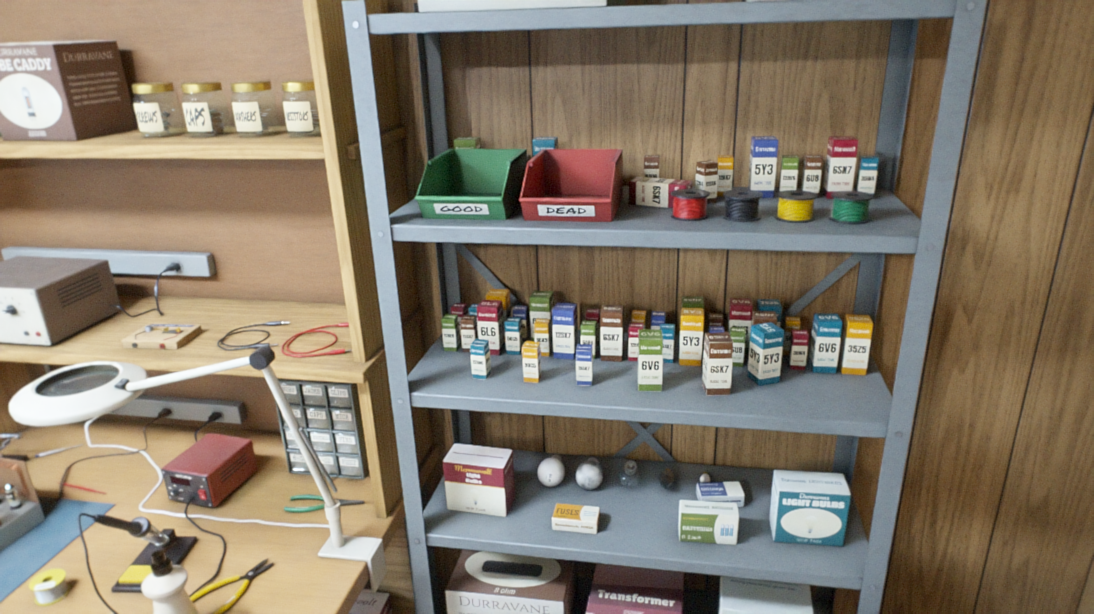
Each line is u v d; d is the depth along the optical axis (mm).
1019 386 1507
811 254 1485
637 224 1206
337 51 1240
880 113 1350
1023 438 1547
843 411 1259
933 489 1628
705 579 1831
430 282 1665
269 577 1383
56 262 1618
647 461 1704
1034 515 1607
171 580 1196
